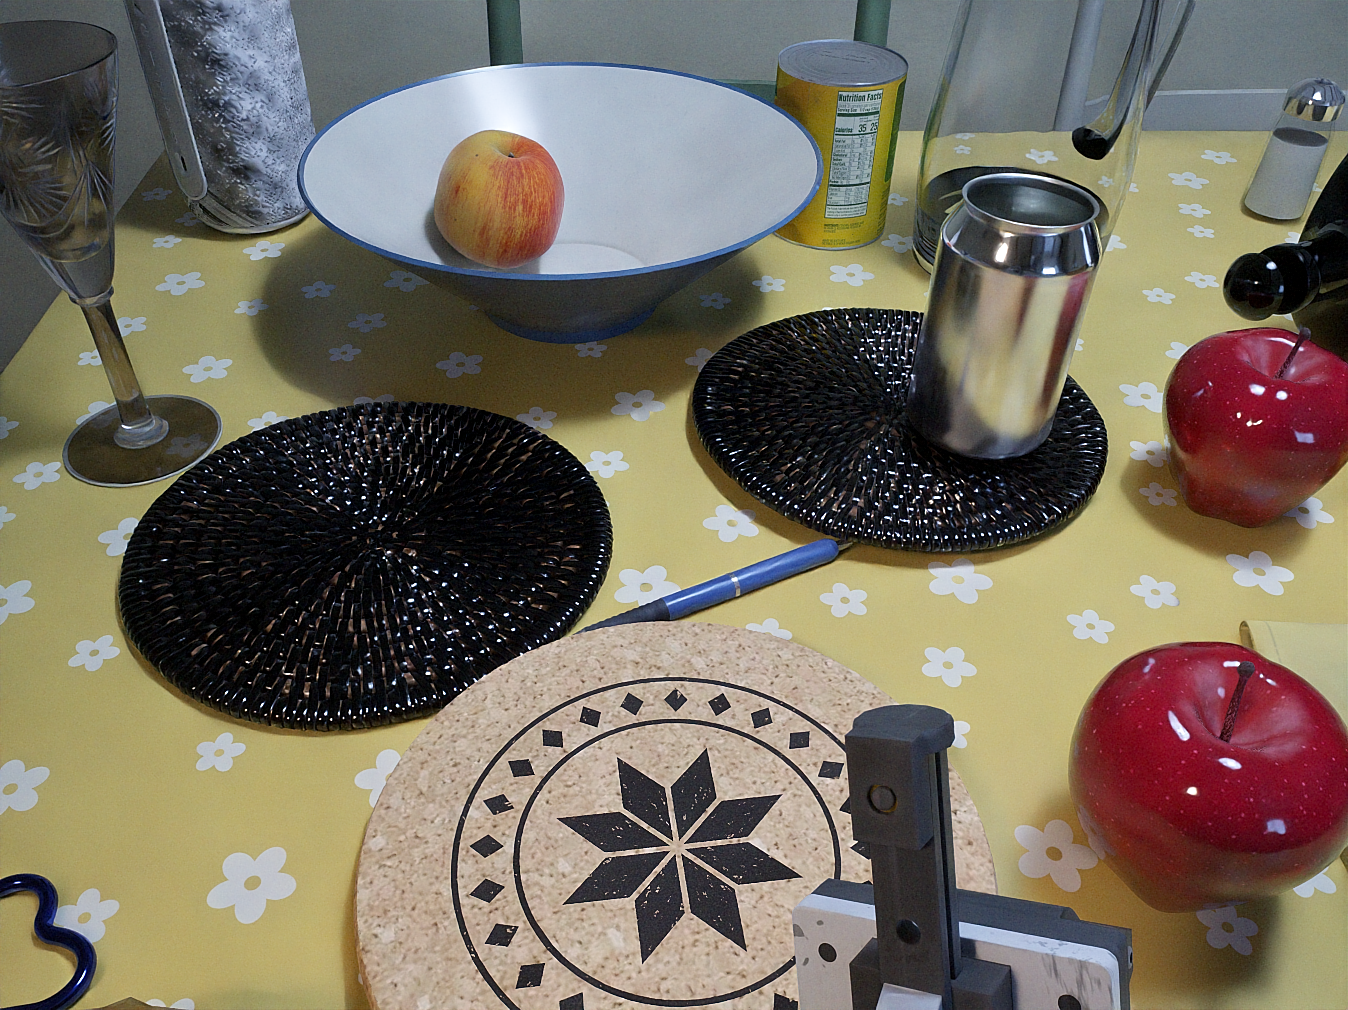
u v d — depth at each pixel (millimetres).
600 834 352
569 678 401
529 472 503
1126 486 514
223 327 607
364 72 1502
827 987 166
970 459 507
